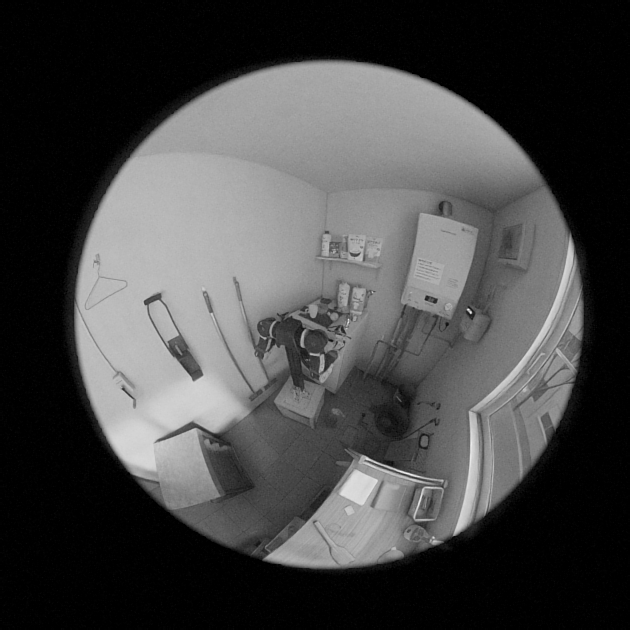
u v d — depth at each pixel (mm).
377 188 809
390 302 1209
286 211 811
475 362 511
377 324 1386
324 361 663
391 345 1226
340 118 165
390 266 1075
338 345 766
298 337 605
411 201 722
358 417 1195
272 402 1278
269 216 723
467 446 225
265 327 653
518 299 238
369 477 304
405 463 560
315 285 1477
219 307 665
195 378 525
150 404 239
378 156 398
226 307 708
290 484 536
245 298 814
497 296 419
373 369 1671
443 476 200
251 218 628
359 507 174
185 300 466
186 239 369
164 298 356
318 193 969
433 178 422
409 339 1150
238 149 263
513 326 260
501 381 246
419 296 827
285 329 591
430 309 808
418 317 1028
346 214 1076
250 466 601
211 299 606
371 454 818
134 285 189
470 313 569
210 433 654
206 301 554
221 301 667
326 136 284
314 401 959
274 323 657
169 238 288
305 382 1118
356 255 1021
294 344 617
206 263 515
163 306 358
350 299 1459
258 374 1114
